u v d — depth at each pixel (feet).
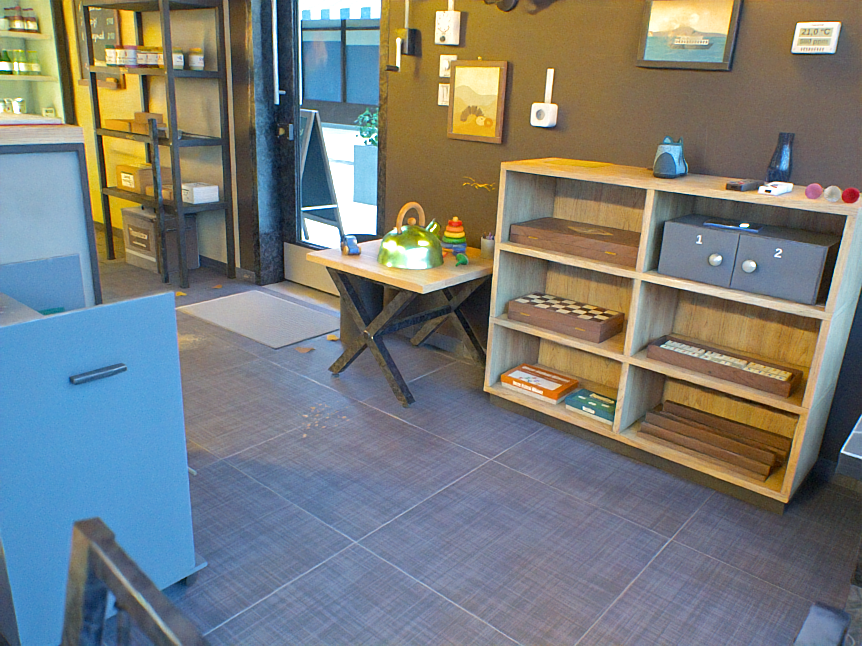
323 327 11.137
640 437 7.502
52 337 4.049
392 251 8.407
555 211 8.728
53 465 4.242
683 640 5.113
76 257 5.368
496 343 8.491
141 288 12.739
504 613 5.294
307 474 7.024
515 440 7.892
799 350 7.231
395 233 8.509
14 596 4.258
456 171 9.621
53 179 5.767
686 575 5.806
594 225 8.166
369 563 5.773
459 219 9.772
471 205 9.583
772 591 5.665
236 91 12.382
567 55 8.194
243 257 13.368
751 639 5.153
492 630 5.124
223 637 4.946
